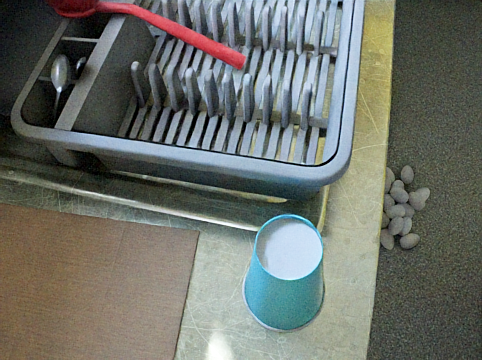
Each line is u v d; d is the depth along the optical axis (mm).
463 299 1380
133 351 471
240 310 492
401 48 1920
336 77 600
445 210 1536
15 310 497
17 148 620
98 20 640
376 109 616
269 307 443
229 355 469
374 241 523
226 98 577
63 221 551
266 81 549
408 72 1851
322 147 586
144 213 556
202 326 485
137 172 577
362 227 532
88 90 537
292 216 418
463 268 1430
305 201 550
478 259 1441
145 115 633
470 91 1789
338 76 581
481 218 1513
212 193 567
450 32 1960
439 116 1733
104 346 474
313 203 548
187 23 667
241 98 622
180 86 605
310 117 598
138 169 567
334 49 657
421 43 1931
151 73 573
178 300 496
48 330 485
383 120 607
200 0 634
